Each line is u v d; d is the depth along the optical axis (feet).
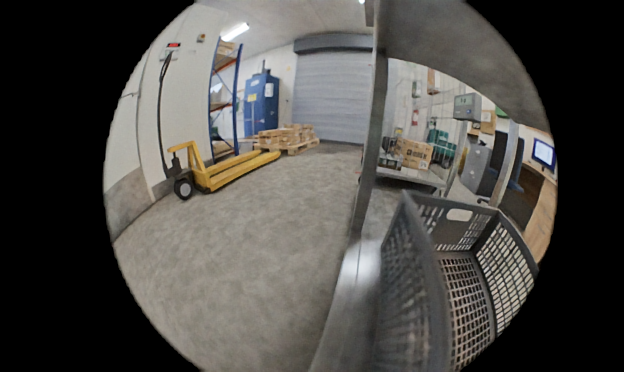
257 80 8.166
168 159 2.249
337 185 3.869
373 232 1.394
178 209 1.952
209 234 1.700
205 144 3.747
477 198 3.668
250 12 2.404
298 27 5.353
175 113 2.038
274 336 0.690
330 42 6.605
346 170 5.066
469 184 4.478
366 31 5.553
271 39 6.460
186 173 2.220
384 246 1.063
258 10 2.481
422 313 0.270
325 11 3.650
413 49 0.470
